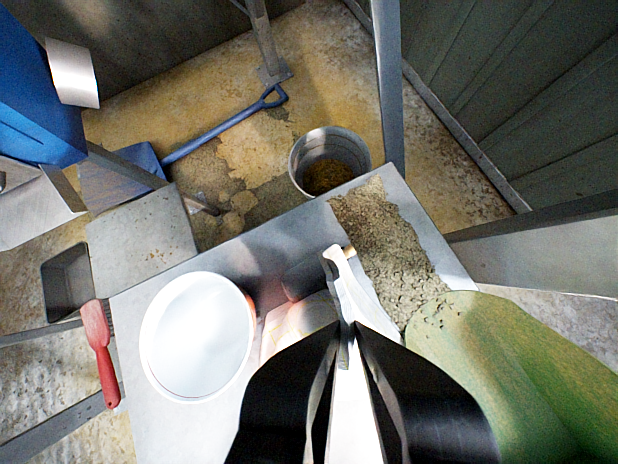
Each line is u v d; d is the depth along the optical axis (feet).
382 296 0.859
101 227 2.322
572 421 0.672
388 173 0.992
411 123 3.330
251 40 4.201
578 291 0.571
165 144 3.811
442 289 0.838
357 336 0.373
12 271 3.531
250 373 0.852
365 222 0.941
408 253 0.889
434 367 0.216
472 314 0.803
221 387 0.634
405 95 3.468
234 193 3.391
